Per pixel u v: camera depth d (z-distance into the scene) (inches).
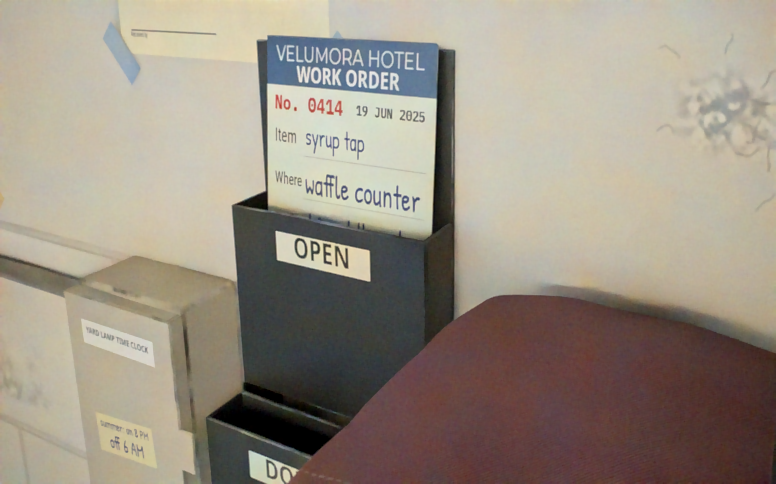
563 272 19.35
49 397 33.26
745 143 16.46
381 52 20.12
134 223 27.58
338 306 21.23
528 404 12.94
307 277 21.57
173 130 25.42
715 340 15.60
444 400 13.33
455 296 21.20
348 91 20.84
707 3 16.20
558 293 19.56
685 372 13.66
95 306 24.79
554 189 18.96
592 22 17.53
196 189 25.51
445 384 13.80
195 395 24.51
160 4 24.35
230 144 24.24
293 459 21.08
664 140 17.31
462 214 20.48
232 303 25.49
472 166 19.98
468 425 12.48
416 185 20.20
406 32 20.07
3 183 31.26
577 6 17.62
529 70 18.57
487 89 19.26
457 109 19.82
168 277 25.82
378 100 20.39
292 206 22.47
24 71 28.82
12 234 31.79
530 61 18.51
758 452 11.99
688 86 16.78
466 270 20.82
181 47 24.31
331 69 21.01
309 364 22.33
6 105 29.91
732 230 17.01
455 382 13.82
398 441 12.36
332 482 11.62
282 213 21.59
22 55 28.65
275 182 22.66
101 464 26.78
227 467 22.64
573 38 17.84
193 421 24.65
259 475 21.96
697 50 16.52
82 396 26.40
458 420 12.65
